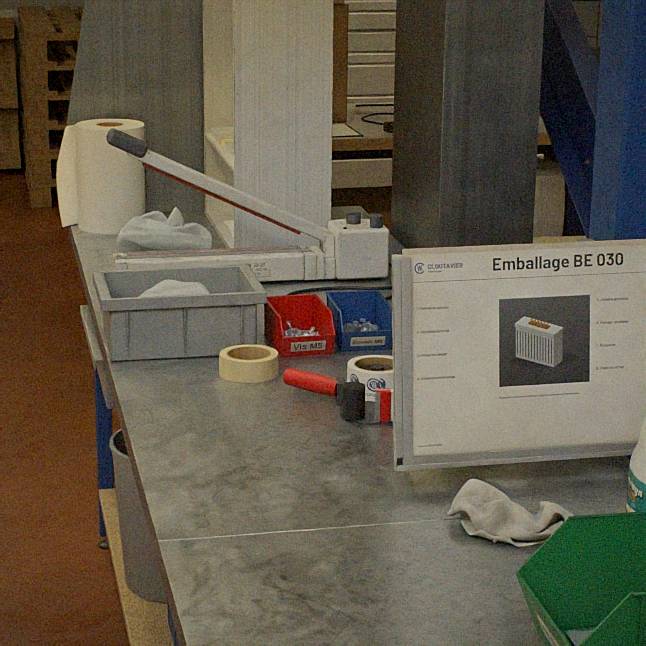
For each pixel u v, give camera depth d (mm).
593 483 2426
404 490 2392
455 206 3594
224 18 3969
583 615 1968
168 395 2783
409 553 2183
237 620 1992
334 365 2950
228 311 2972
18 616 3880
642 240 2400
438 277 2343
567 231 6511
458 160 3565
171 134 4066
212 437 2593
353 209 4177
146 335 2952
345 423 2661
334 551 2186
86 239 3839
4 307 6389
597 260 2390
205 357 2987
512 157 3589
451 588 2083
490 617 2007
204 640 1941
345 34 5452
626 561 1958
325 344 2997
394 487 2403
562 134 3718
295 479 2428
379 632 1966
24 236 7508
